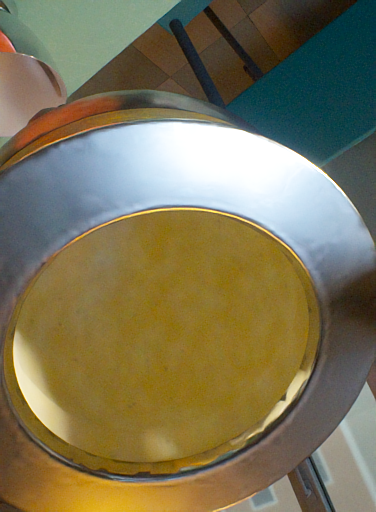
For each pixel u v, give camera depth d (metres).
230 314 0.147
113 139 0.067
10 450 0.083
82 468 0.090
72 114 0.088
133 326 0.150
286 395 0.100
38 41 0.321
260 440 0.100
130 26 0.410
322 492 1.635
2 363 0.076
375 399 1.570
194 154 0.071
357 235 0.085
